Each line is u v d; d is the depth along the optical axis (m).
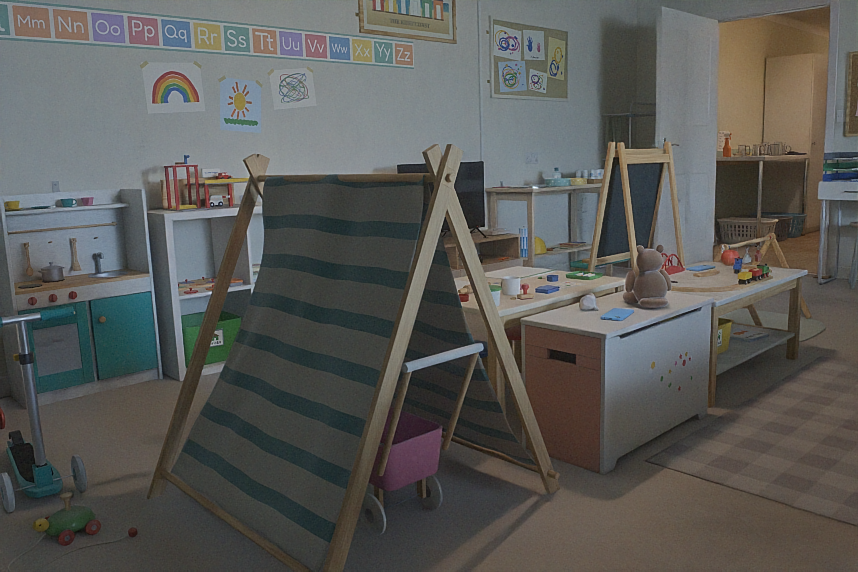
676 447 2.387
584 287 2.696
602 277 2.900
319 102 4.120
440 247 1.775
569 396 2.260
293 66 3.979
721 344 2.983
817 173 8.153
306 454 1.766
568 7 5.591
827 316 4.162
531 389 2.371
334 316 1.863
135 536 1.916
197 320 3.660
